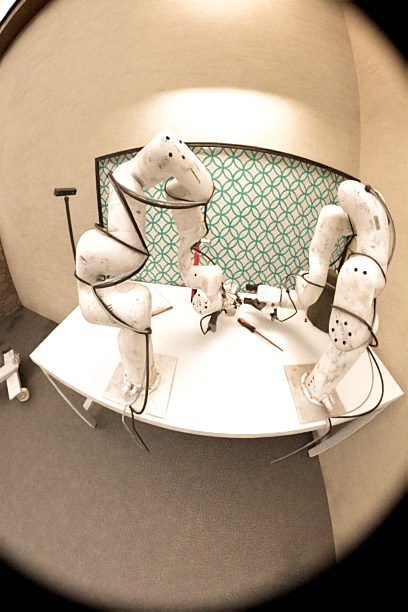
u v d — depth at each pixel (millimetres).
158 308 776
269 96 466
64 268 1260
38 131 776
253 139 597
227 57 419
